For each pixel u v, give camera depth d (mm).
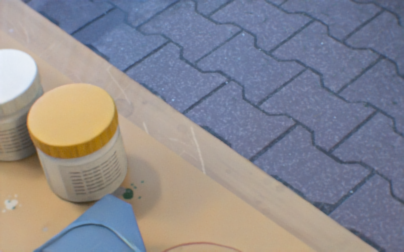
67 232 448
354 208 1581
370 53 1879
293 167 1668
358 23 1955
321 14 1988
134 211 493
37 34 618
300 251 463
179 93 1842
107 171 489
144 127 541
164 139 532
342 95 1795
